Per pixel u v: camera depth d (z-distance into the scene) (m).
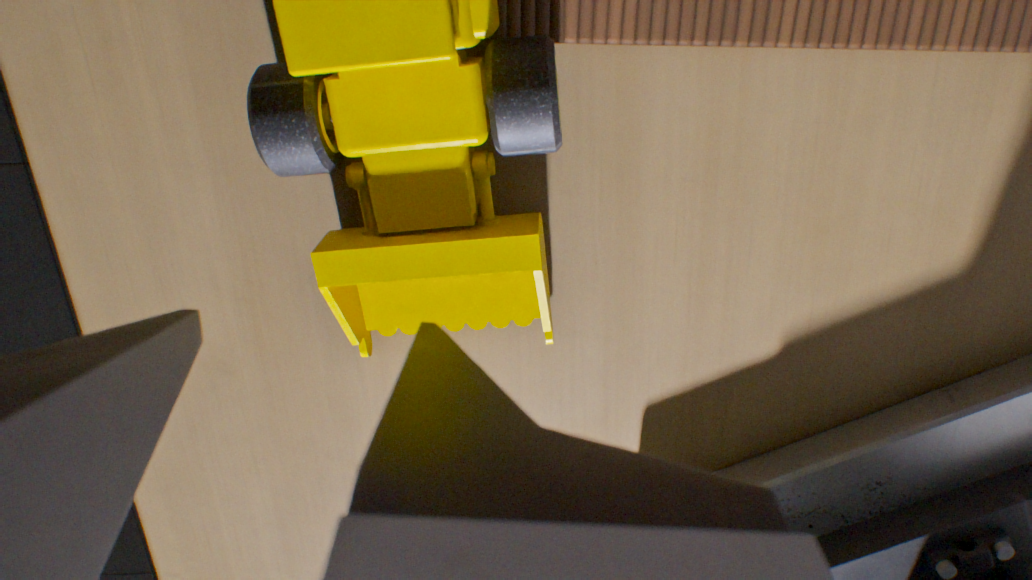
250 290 0.244
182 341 0.110
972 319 0.252
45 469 0.077
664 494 0.065
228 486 0.276
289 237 0.237
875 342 0.255
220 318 0.248
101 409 0.088
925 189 0.233
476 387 0.088
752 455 0.273
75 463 0.083
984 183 0.232
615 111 0.222
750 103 0.221
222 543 0.287
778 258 0.242
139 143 0.224
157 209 0.232
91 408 0.086
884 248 0.241
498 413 0.080
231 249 0.238
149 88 0.218
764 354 0.256
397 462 0.067
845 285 0.246
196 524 0.283
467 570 0.052
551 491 0.064
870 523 0.261
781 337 0.253
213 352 0.253
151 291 0.244
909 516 0.256
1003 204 0.235
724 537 0.057
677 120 0.223
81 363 0.087
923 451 0.252
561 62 0.216
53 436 0.078
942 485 0.258
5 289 1.170
